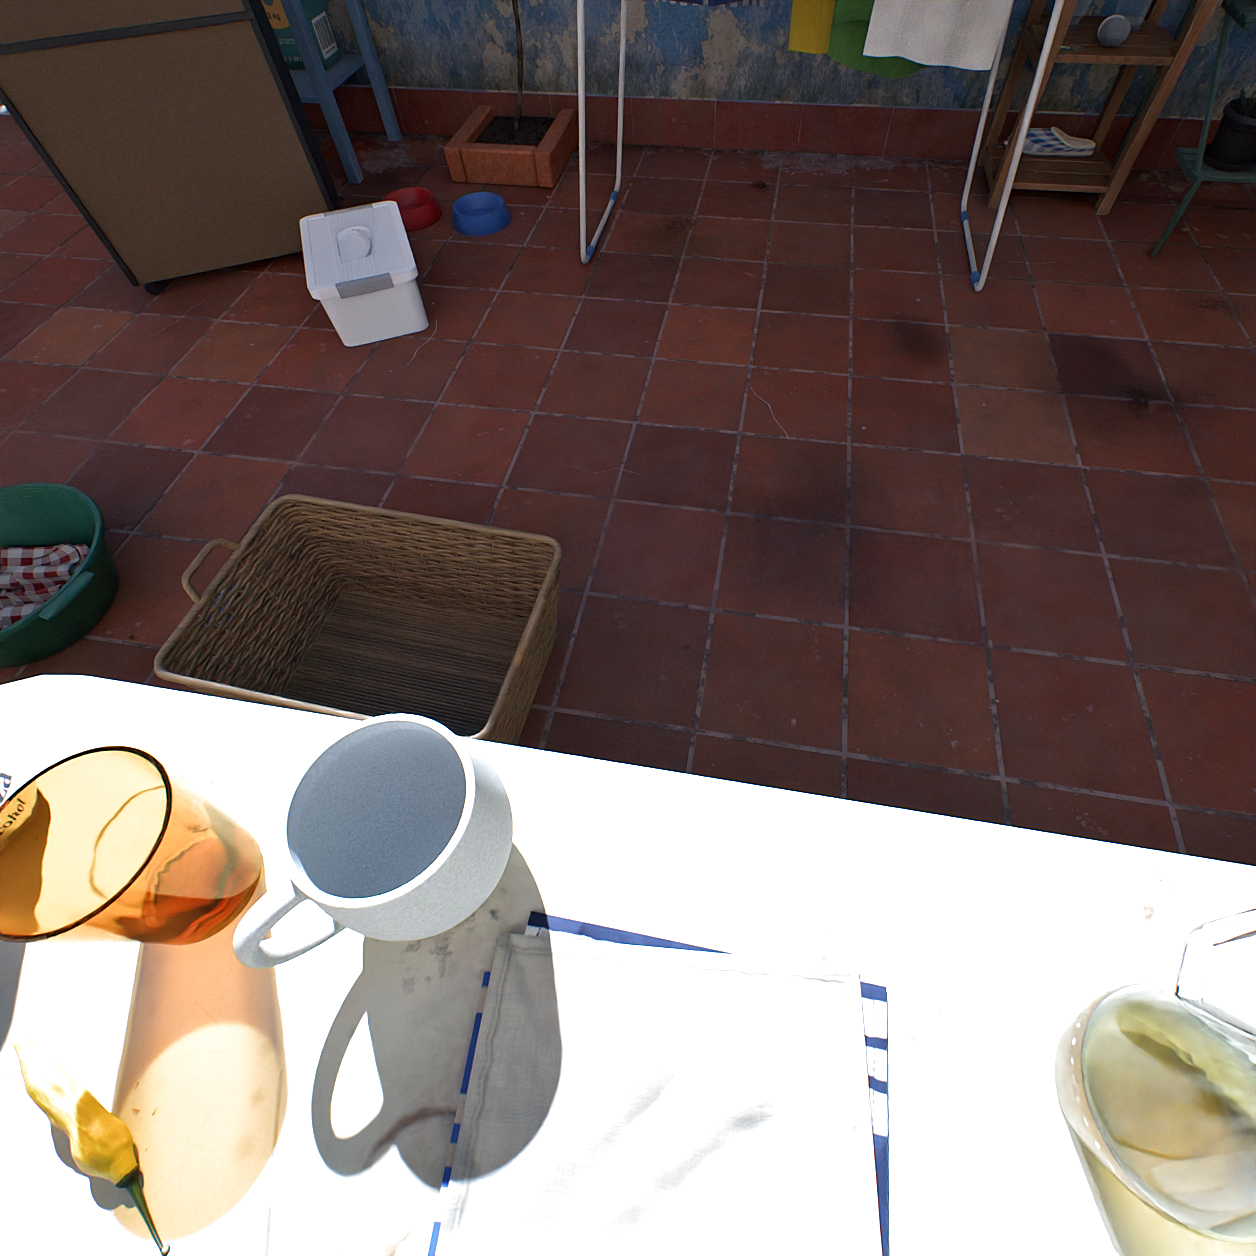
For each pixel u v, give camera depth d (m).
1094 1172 0.267
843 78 2.176
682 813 0.353
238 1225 0.264
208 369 1.729
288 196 1.858
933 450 1.491
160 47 1.545
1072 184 2.020
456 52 2.305
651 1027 0.294
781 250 1.995
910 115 2.224
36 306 1.922
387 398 1.645
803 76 2.190
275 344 1.785
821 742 1.102
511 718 1.008
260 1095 0.288
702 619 1.247
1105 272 1.883
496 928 0.323
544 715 1.143
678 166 2.334
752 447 1.511
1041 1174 0.267
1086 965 0.308
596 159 2.383
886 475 1.449
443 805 0.349
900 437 1.517
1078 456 1.470
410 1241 0.260
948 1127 0.276
